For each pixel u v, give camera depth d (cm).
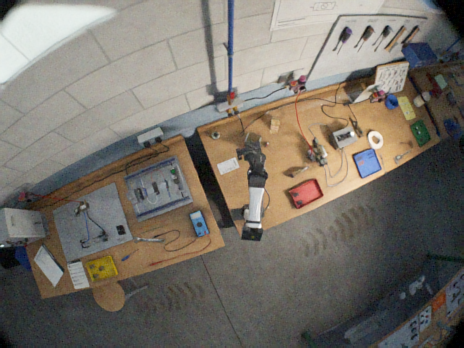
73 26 46.8
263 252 233.5
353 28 89.8
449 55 152.3
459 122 163.8
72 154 115.8
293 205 153.0
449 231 231.1
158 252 148.9
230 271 230.8
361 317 203.3
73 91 72.7
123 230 148.0
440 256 200.3
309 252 232.8
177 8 58.4
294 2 68.3
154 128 132.2
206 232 147.6
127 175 153.5
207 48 83.4
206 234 141.7
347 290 225.0
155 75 87.6
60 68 58.8
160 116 121.9
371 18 82.4
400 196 240.3
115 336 217.5
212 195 242.7
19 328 211.4
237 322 221.8
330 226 236.6
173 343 217.5
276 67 114.7
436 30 99.7
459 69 176.4
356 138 152.7
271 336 218.5
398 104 157.0
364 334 193.7
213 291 227.6
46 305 220.9
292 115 162.6
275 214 152.3
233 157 158.1
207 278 229.8
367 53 119.4
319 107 163.6
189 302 225.7
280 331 219.3
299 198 153.3
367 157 157.3
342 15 79.8
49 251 148.0
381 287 223.8
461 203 236.8
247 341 217.9
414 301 202.7
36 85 58.6
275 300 225.3
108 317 221.4
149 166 151.2
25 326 212.9
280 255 232.8
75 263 147.0
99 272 146.0
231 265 231.8
